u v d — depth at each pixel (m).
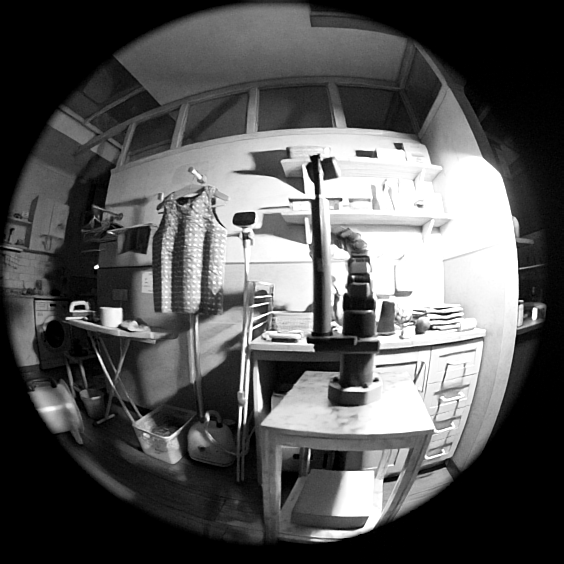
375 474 0.820
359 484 0.646
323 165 0.711
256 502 0.778
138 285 1.638
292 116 2.189
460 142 0.858
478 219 0.854
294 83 1.592
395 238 1.370
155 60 1.171
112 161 2.682
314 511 0.521
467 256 0.996
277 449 0.496
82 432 0.928
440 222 1.218
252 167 1.551
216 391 1.486
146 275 1.629
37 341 1.725
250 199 1.536
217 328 1.512
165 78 1.431
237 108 2.035
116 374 1.278
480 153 0.708
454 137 0.902
